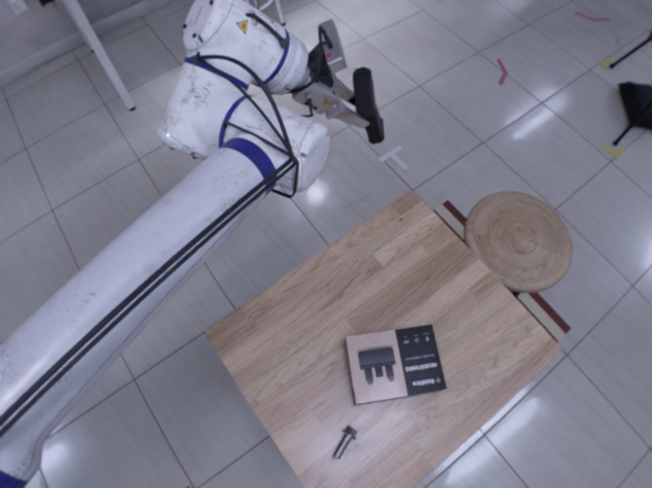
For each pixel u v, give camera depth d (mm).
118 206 1783
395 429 846
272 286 982
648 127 1918
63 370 292
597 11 2363
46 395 317
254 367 903
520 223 1161
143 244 398
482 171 1843
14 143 1949
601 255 1664
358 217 1747
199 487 1322
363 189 1806
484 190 1801
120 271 378
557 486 1303
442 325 939
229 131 541
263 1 2375
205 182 458
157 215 422
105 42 2252
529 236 1143
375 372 839
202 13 532
